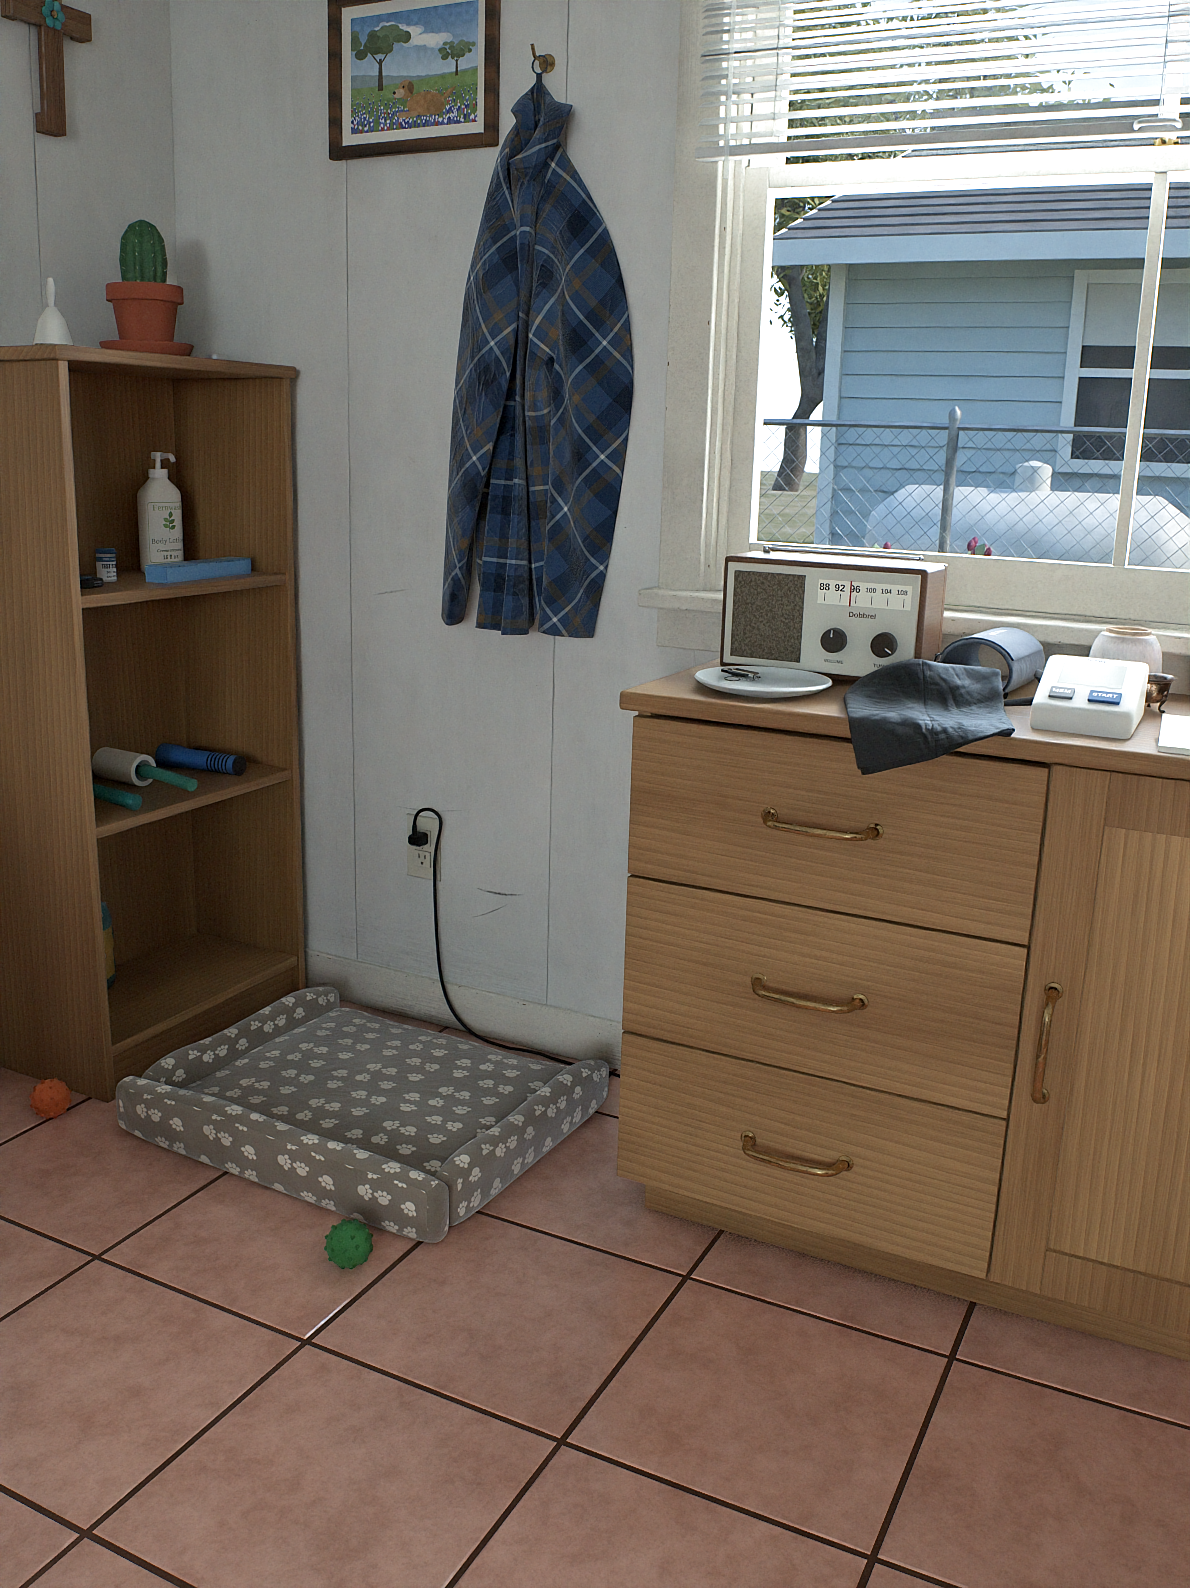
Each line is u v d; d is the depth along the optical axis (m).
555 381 1.970
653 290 1.971
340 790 2.439
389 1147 1.890
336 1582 1.220
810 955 1.606
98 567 2.119
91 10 2.104
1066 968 1.469
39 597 1.933
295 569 2.378
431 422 2.189
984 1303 1.662
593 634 2.114
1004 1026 1.515
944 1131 1.576
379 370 2.213
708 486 1.998
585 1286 1.683
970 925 1.509
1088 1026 1.480
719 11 1.785
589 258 1.993
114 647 2.317
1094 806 1.419
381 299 2.182
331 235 2.199
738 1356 1.558
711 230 1.896
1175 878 1.404
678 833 1.651
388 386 2.212
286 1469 1.358
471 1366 1.527
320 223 2.204
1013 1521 1.314
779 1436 1.429
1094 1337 1.603
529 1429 1.431
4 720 2.024
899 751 1.465
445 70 2.039
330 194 2.183
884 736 1.477
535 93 1.963
